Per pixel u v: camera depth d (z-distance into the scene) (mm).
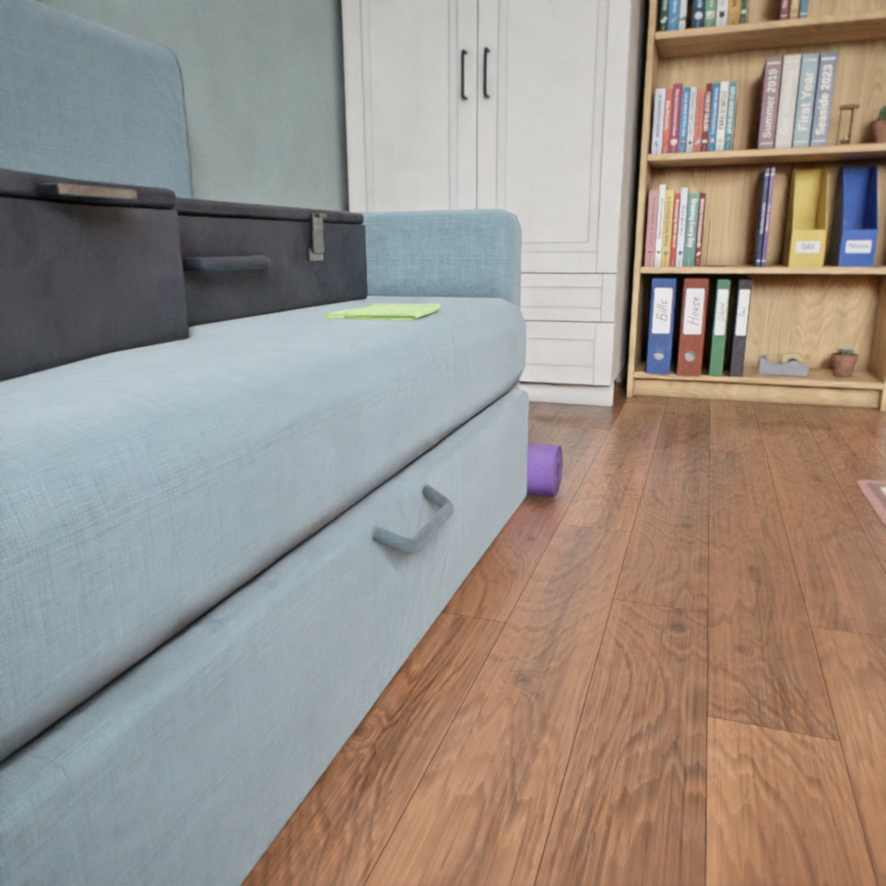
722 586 1165
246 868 549
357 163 2478
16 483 349
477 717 847
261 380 560
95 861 401
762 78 2374
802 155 2306
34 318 542
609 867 642
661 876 632
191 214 845
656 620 1062
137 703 430
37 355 547
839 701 871
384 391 720
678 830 682
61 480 370
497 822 693
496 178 2344
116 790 412
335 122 2444
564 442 2019
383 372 728
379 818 699
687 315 2459
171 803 459
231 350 659
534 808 710
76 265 592
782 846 663
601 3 2127
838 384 2377
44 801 365
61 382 509
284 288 1037
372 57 2377
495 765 769
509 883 627
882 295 2461
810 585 1166
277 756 579
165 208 700
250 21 1967
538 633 1029
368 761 777
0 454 358
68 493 372
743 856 652
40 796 364
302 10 2201
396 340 795
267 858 655
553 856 654
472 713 855
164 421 447
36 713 364
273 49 2077
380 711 860
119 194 590
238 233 926
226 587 512
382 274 1390
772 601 1115
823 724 830
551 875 634
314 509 607
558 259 2338
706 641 1005
